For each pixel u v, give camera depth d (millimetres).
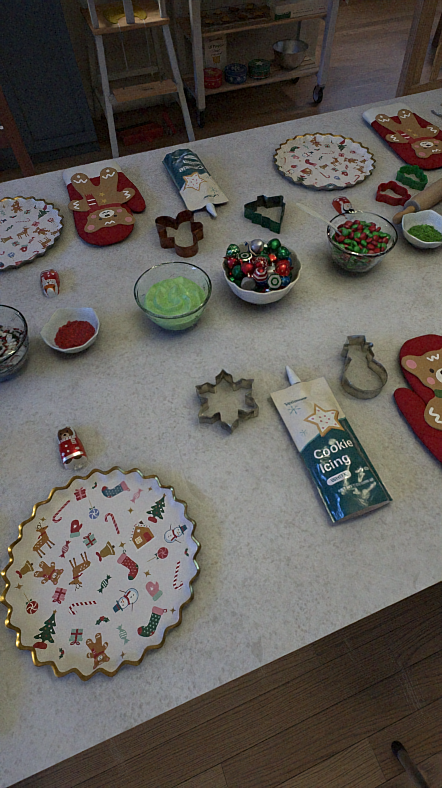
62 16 1874
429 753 963
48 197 880
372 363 617
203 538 499
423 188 869
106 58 2415
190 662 432
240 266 656
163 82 2168
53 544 498
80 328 661
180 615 445
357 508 487
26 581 476
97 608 460
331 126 1023
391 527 503
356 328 673
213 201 842
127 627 450
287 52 2581
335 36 3277
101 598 465
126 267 759
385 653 1069
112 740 984
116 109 2635
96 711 412
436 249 773
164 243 775
